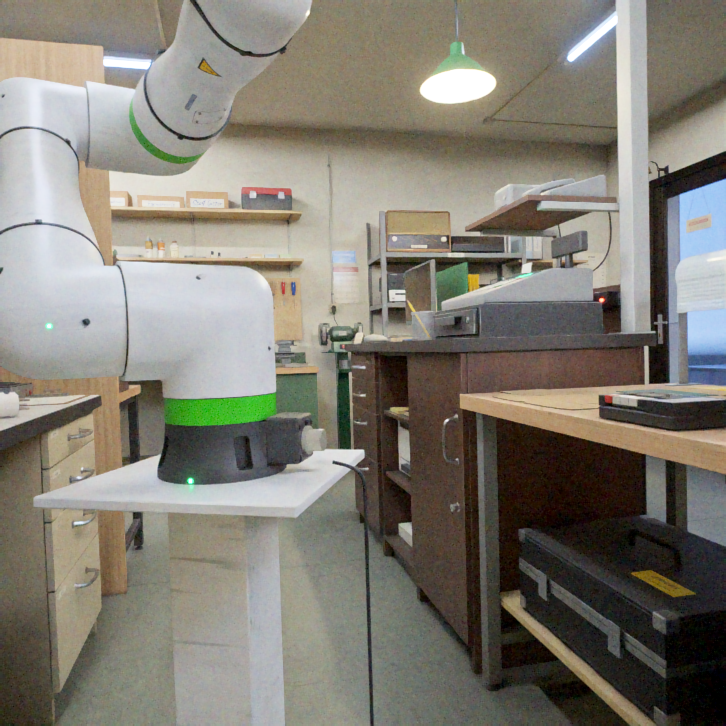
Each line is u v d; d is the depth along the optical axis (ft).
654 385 5.426
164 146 2.700
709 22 10.720
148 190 14.442
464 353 5.285
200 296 2.109
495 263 16.569
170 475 2.164
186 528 2.237
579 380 5.555
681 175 14.531
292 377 13.170
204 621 2.236
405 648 5.875
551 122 15.413
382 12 10.083
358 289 15.720
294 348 15.372
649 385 5.443
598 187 5.846
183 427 2.167
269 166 15.106
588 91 13.552
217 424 2.148
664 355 15.387
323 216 15.462
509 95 13.642
